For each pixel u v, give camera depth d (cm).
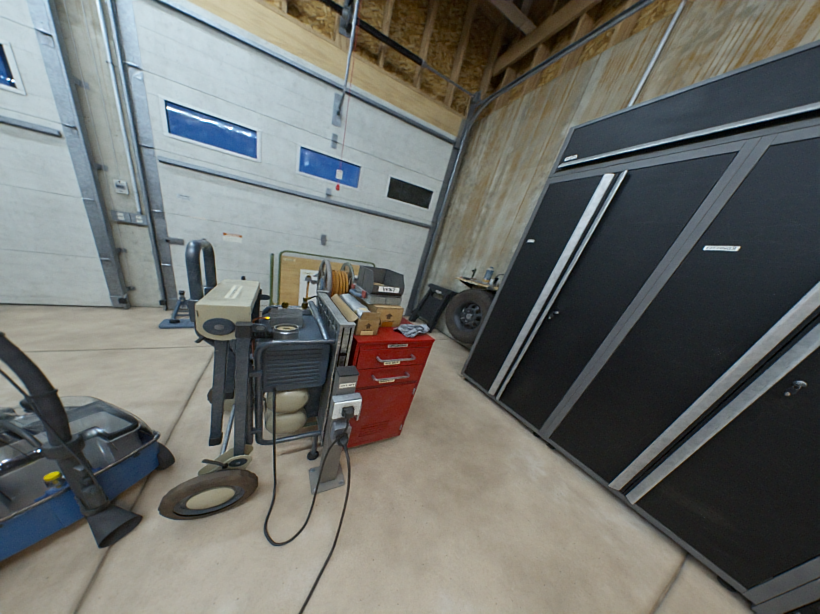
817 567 70.6
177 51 175.0
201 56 180.5
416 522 90.7
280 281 266.5
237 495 83.4
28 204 180.3
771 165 79.2
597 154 122.8
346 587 70.4
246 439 87.2
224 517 82.0
